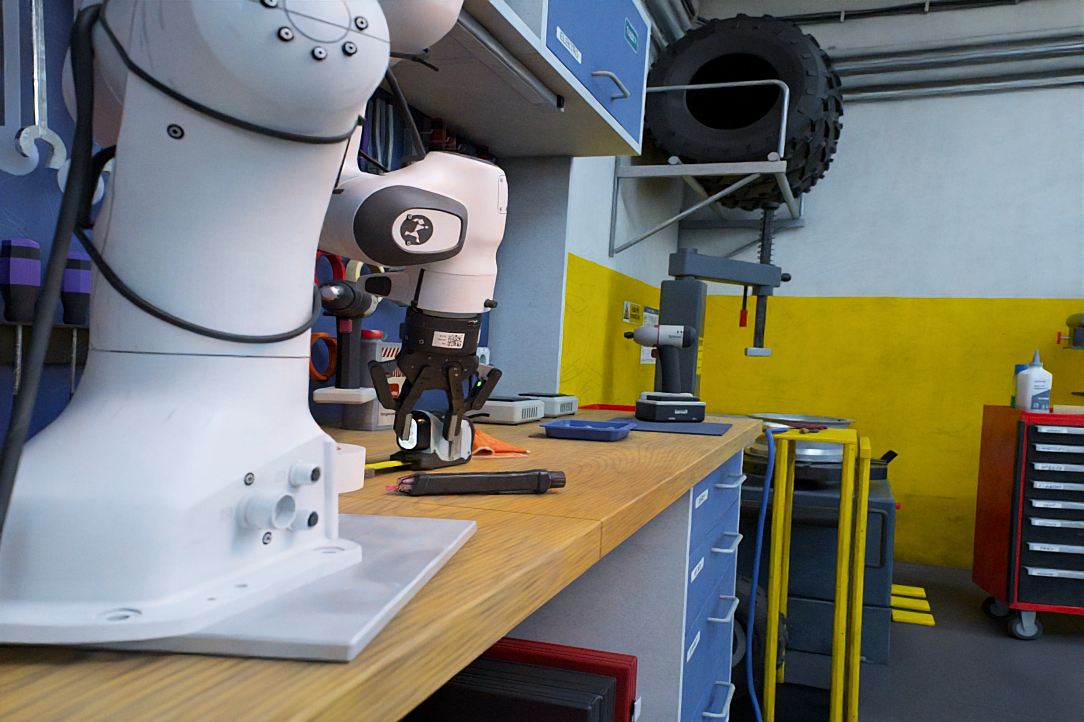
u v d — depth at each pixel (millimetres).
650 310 3889
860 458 2121
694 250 3119
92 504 397
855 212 4155
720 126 3868
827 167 3800
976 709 2422
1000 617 3260
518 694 1077
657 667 1357
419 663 412
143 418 445
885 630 2715
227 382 468
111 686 348
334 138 462
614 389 3399
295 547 495
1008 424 3086
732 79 3562
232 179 451
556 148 1965
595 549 694
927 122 4063
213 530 425
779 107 3055
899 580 3767
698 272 3135
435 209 782
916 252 4082
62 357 968
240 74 411
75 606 387
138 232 460
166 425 442
